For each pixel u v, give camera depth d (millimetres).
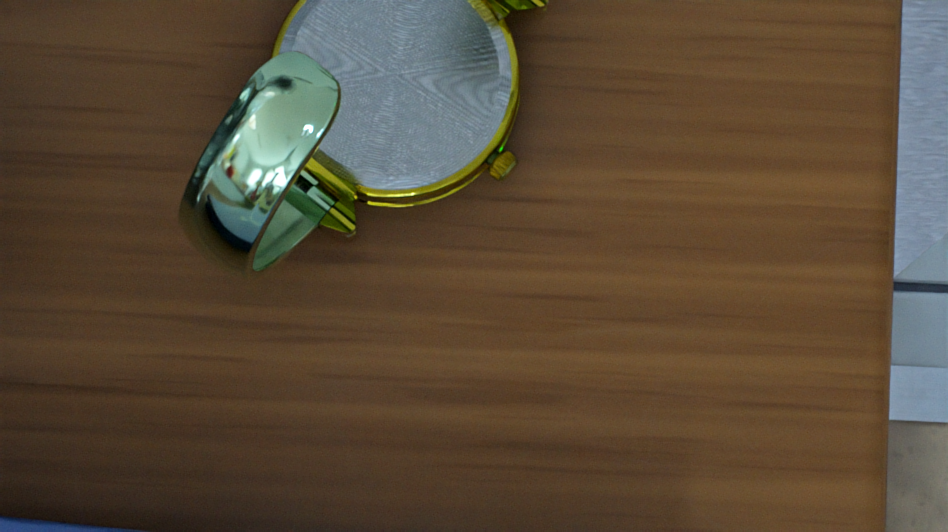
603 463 344
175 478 344
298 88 296
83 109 350
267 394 345
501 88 343
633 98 350
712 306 346
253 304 347
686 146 349
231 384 345
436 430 344
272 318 347
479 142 342
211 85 351
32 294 347
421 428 345
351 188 339
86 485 344
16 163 350
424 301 347
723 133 349
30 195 349
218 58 351
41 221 348
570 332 346
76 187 349
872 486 344
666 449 344
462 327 346
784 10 351
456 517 343
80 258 348
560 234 348
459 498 343
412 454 344
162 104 350
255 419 345
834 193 348
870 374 345
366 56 343
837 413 344
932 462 1192
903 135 619
